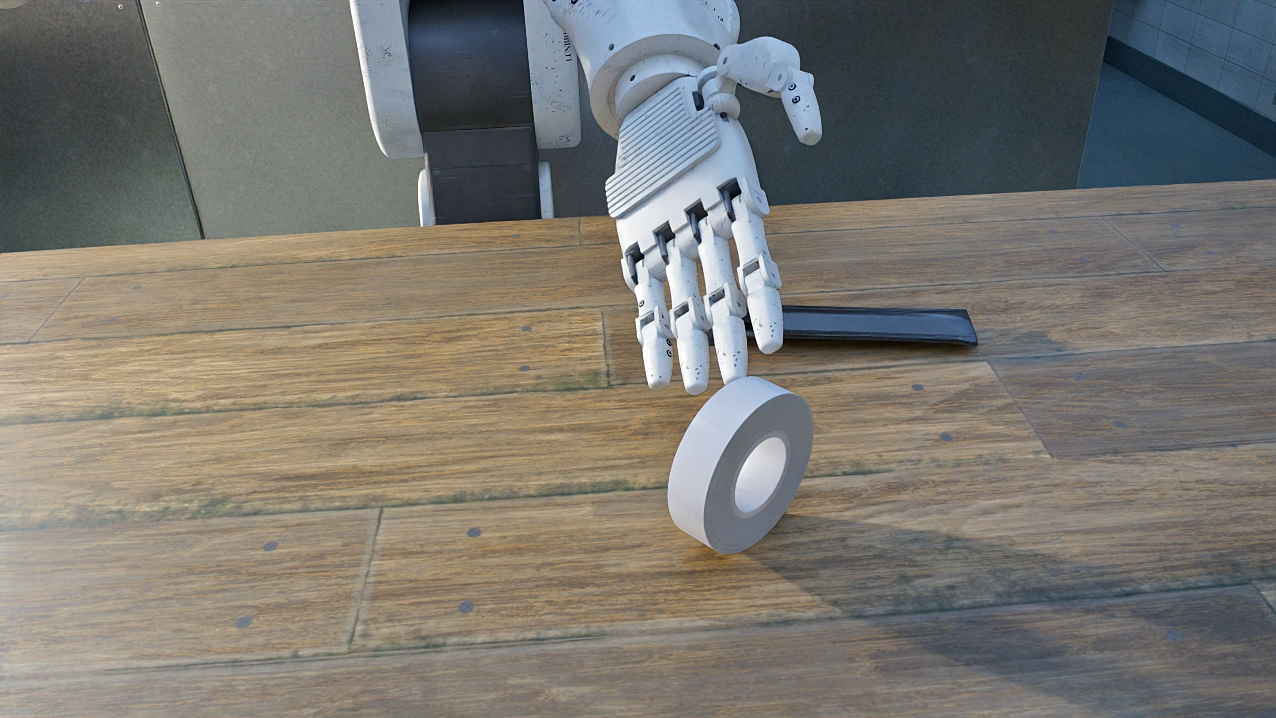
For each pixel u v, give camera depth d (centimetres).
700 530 38.7
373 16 86.4
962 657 36.3
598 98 53.0
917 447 47.3
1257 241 65.5
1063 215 69.9
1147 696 34.5
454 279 64.1
